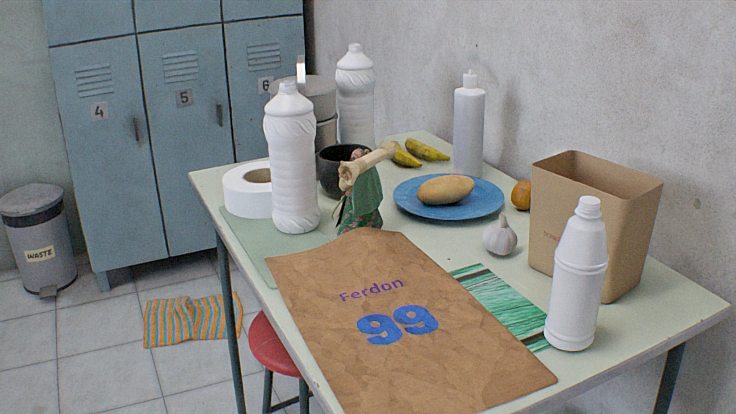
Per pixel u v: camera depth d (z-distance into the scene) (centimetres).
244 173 119.2
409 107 172.3
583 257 71.0
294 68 226.8
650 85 94.4
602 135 107.1
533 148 126.1
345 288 91.7
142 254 227.6
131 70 201.8
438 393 70.7
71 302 222.1
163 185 221.6
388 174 132.4
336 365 75.9
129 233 222.4
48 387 177.7
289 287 91.9
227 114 222.4
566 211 86.7
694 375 95.4
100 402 172.9
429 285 92.1
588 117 109.4
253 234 107.6
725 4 77.8
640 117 97.9
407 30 164.5
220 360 192.8
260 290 92.1
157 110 210.8
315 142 125.7
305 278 94.0
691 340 95.2
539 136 123.6
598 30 102.4
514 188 113.7
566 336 75.6
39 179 237.4
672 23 87.4
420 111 167.0
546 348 77.6
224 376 185.6
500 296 89.0
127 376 184.5
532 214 92.4
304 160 102.6
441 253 101.2
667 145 93.7
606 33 100.8
